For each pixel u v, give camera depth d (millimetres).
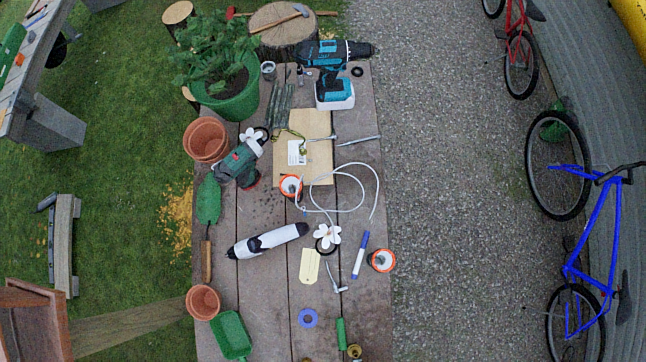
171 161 1725
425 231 1648
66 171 1707
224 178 638
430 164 1735
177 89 1840
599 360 870
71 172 1706
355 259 775
